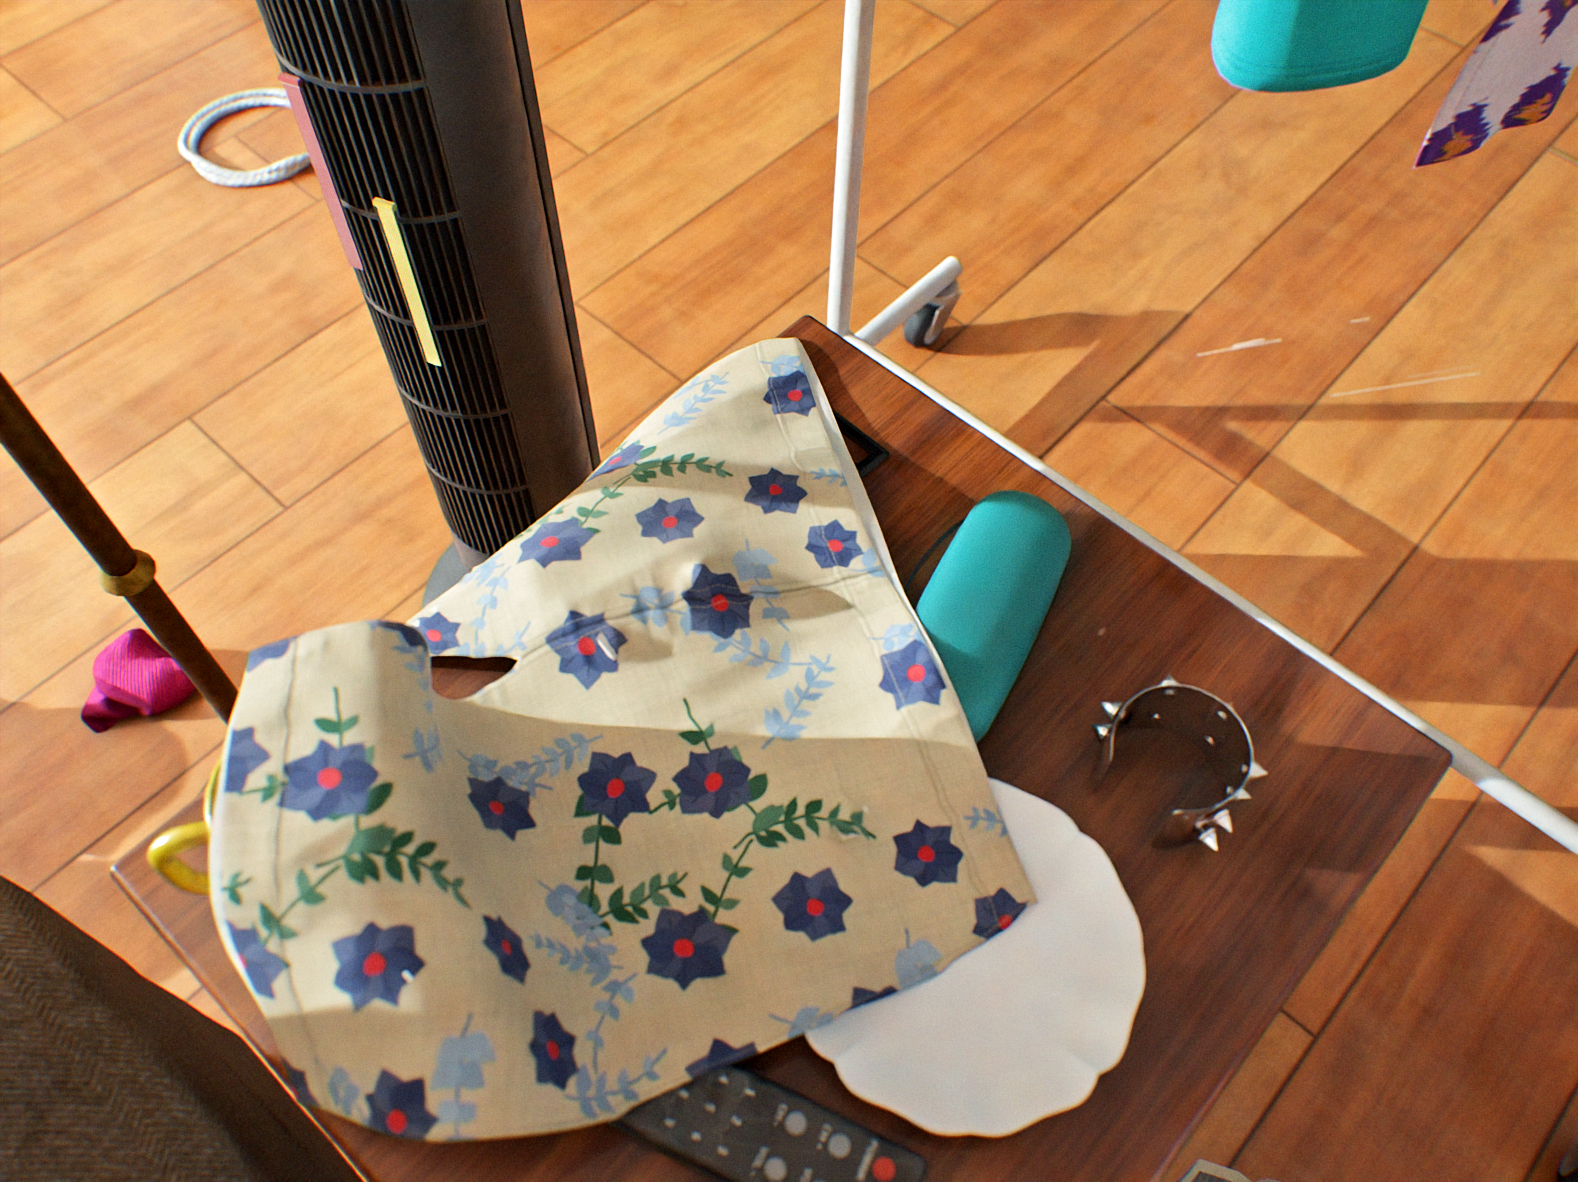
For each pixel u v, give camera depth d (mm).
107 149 1772
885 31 1940
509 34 816
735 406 763
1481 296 1665
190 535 1435
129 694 1295
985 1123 542
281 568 1414
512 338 964
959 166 1781
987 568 664
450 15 745
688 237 1699
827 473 720
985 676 635
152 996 809
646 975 577
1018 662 648
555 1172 546
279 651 570
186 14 1934
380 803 520
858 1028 568
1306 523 1469
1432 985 1192
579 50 1904
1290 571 1433
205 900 605
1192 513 1474
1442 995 1187
